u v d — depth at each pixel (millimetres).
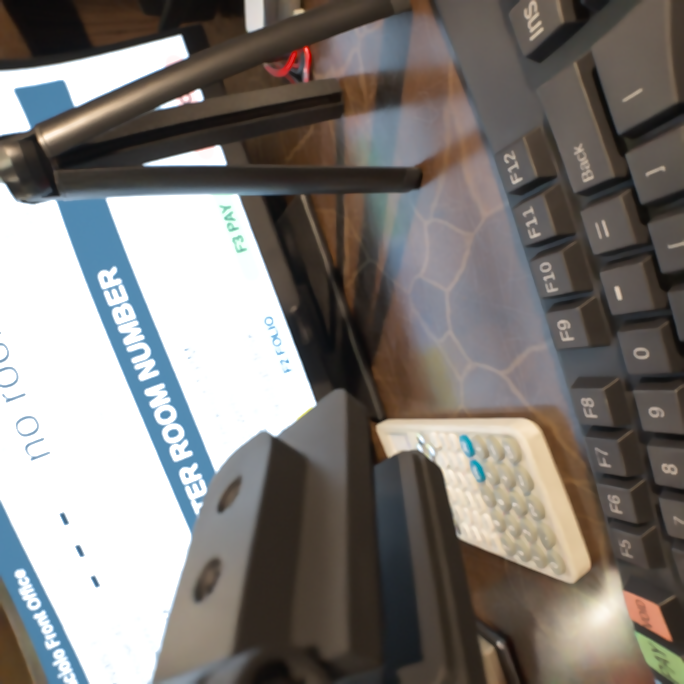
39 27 472
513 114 144
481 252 205
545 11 114
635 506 149
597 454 156
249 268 342
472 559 330
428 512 69
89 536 327
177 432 337
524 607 285
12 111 302
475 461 247
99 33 491
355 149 269
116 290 323
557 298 156
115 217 320
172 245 330
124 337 326
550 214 139
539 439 207
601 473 166
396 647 56
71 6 483
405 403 334
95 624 330
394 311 297
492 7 134
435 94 193
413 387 313
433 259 239
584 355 155
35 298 312
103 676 333
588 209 126
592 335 143
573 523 206
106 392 325
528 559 232
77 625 327
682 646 156
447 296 239
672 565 149
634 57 101
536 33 118
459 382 259
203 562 55
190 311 334
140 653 338
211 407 341
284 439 76
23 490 315
